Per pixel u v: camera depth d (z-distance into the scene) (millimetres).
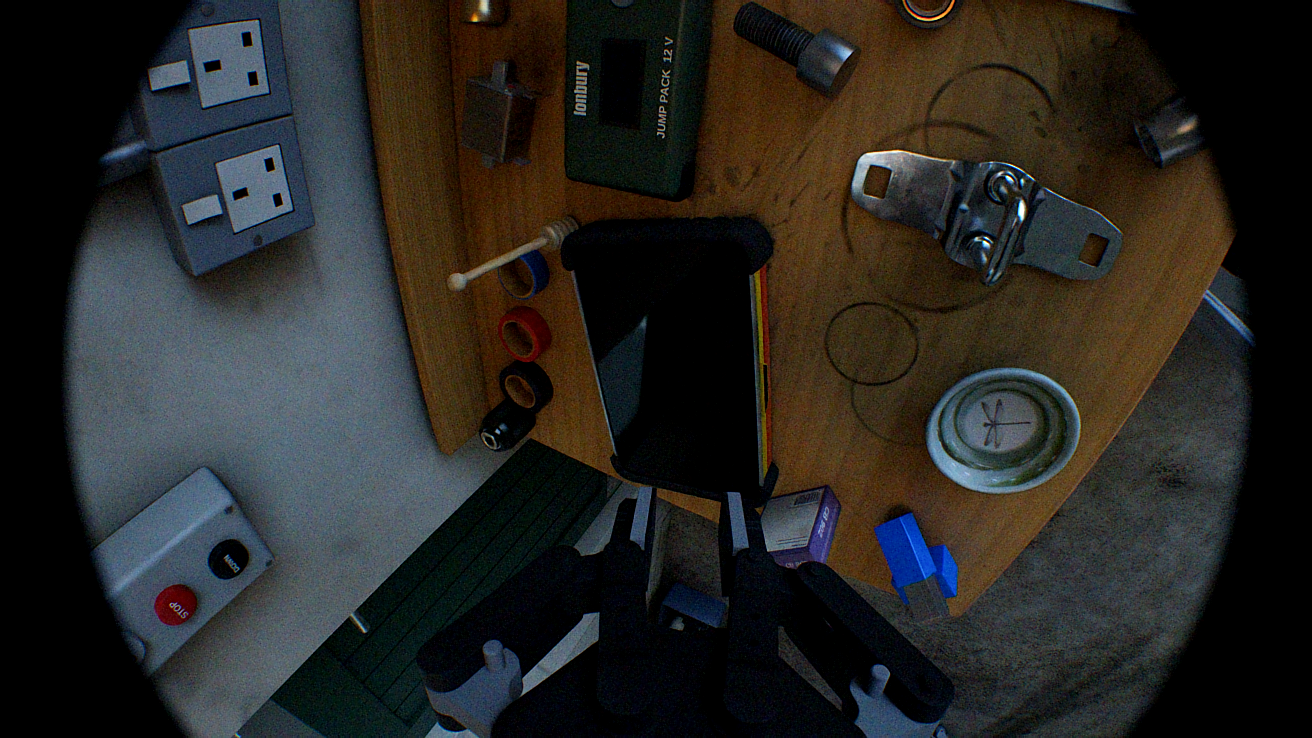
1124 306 217
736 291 294
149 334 226
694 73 247
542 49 300
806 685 103
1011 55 189
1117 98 173
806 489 391
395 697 859
